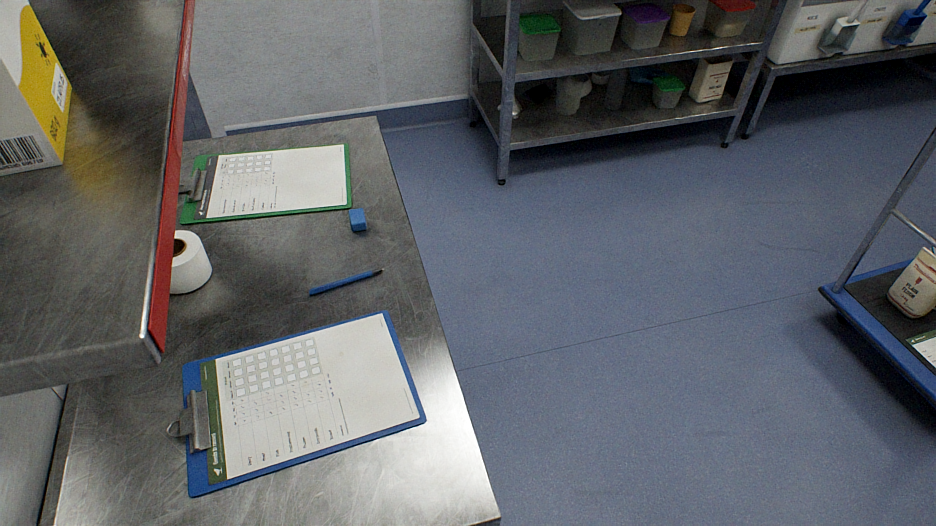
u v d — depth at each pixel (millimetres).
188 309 1029
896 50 2795
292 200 1225
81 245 482
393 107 2910
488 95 2822
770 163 2845
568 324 2160
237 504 799
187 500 802
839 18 2564
